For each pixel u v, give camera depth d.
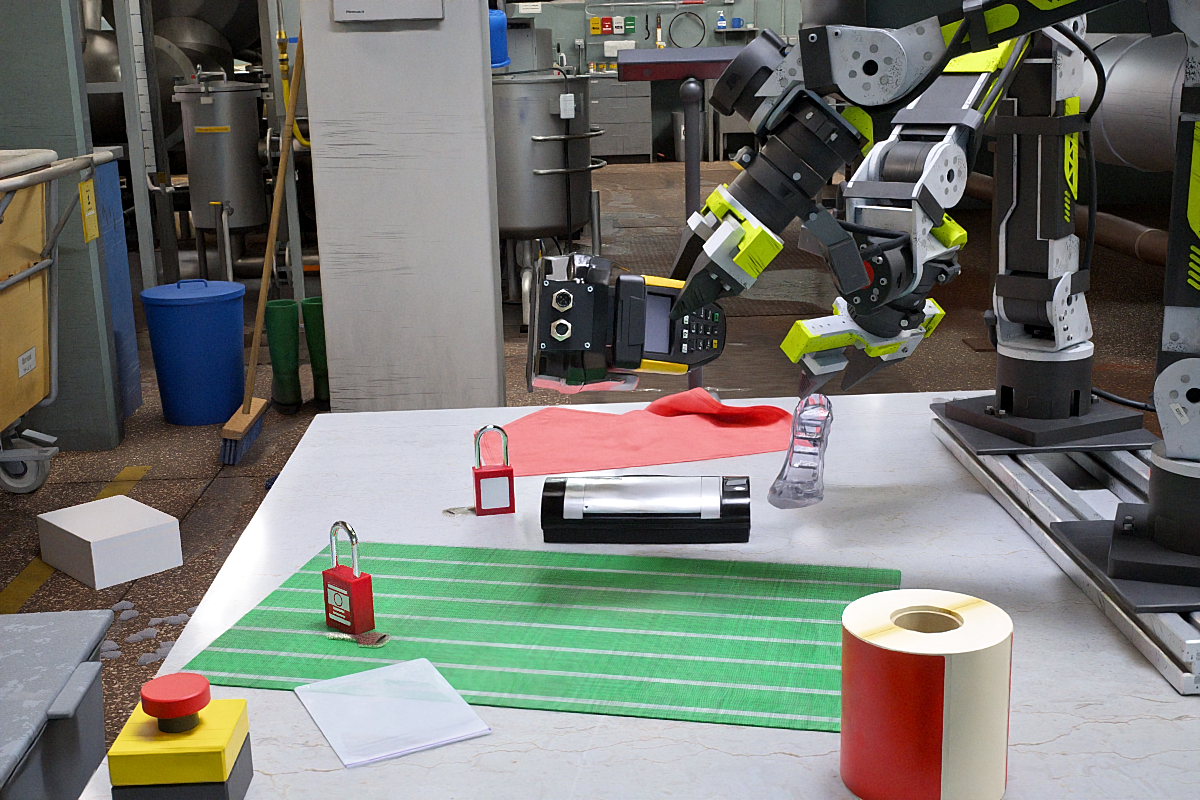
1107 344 5.737
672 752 0.952
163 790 0.865
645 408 1.742
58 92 4.393
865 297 1.253
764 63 1.143
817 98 1.142
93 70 7.019
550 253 8.533
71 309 4.553
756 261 1.099
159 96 6.912
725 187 1.256
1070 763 0.923
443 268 4.271
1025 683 1.036
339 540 1.369
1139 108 4.237
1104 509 1.396
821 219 1.176
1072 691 1.022
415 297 4.290
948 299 6.761
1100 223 5.036
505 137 6.290
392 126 4.169
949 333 6.026
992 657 0.849
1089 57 1.327
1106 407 1.520
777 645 1.108
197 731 0.881
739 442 1.654
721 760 0.940
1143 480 1.363
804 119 1.138
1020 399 1.489
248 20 9.099
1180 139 1.045
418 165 4.197
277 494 1.519
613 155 14.066
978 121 1.263
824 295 6.925
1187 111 1.040
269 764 0.953
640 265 7.969
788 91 1.150
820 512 1.412
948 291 6.960
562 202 6.407
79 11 6.204
